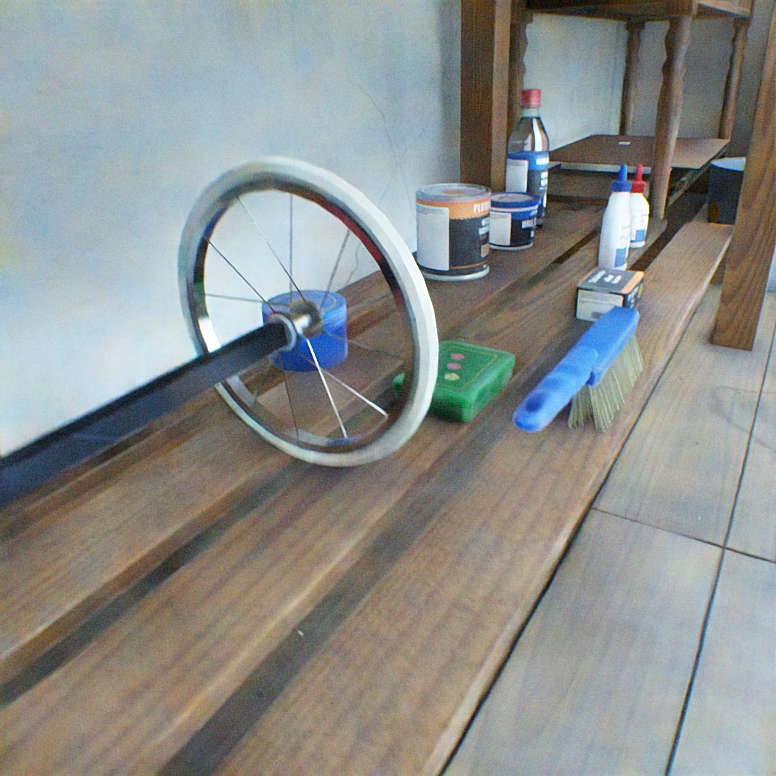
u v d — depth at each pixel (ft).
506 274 3.150
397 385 1.979
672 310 2.659
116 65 2.271
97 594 1.369
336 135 3.397
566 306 2.739
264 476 1.773
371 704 1.098
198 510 1.590
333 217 3.525
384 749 1.024
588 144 6.349
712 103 7.445
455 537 1.470
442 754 1.055
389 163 3.875
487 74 3.980
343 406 2.040
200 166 2.686
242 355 1.438
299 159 3.194
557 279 3.058
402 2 3.640
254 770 0.999
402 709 1.087
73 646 2.052
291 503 1.603
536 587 1.365
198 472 1.737
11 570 1.418
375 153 3.731
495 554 1.416
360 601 2.192
